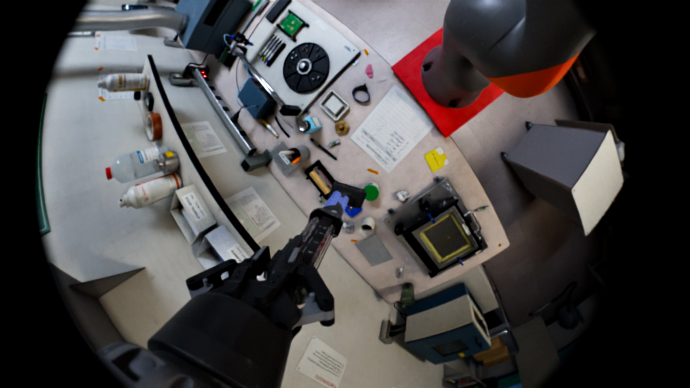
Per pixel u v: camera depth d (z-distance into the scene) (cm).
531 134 94.3
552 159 64.5
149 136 42.9
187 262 40.5
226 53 77.2
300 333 50.1
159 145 45.7
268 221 74.1
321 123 77.1
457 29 21.7
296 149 82.7
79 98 24.7
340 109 72.0
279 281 12.9
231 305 7.4
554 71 11.6
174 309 29.5
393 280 86.1
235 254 37.3
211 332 5.3
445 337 57.5
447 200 64.8
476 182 60.9
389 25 125.3
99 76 33.9
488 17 15.4
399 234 70.4
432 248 67.8
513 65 16.9
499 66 19.4
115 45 43.5
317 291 12.5
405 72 57.7
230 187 69.7
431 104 57.7
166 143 43.0
